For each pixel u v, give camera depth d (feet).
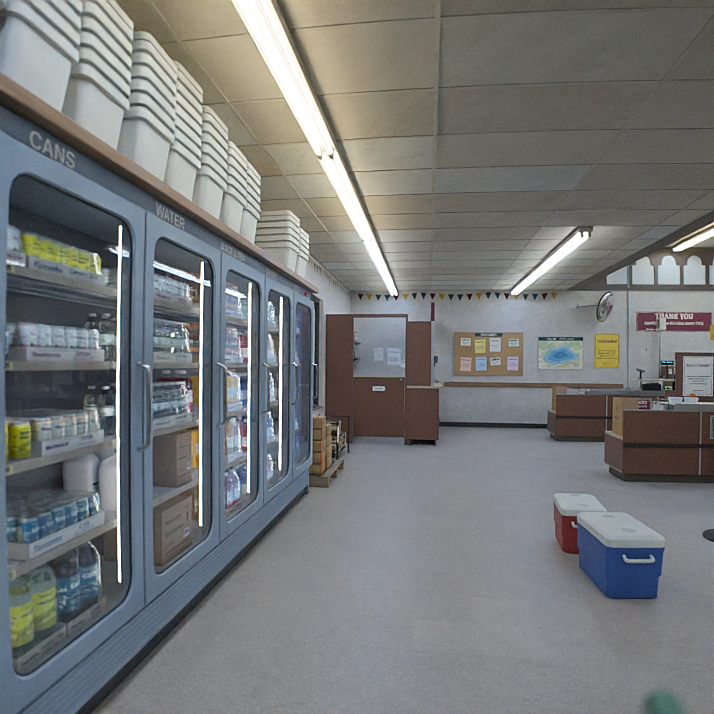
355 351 34.405
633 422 18.348
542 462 22.342
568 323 34.131
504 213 17.046
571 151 11.876
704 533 12.419
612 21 7.159
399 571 10.463
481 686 6.586
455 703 6.240
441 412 35.371
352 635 7.913
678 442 18.112
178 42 7.827
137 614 6.647
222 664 7.047
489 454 24.359
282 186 14.677
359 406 27.452
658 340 33.273
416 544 12.071
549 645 7.570
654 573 8.954
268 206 16.583
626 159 12.216
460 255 23.807
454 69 8.610
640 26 7.225
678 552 11.315
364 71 8.727
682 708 1.209
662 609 8.611
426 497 16.406
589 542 9.911
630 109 9.759
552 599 9.126
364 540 12.333
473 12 7.118
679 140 11.006
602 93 9.207
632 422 18.354
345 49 8.085
